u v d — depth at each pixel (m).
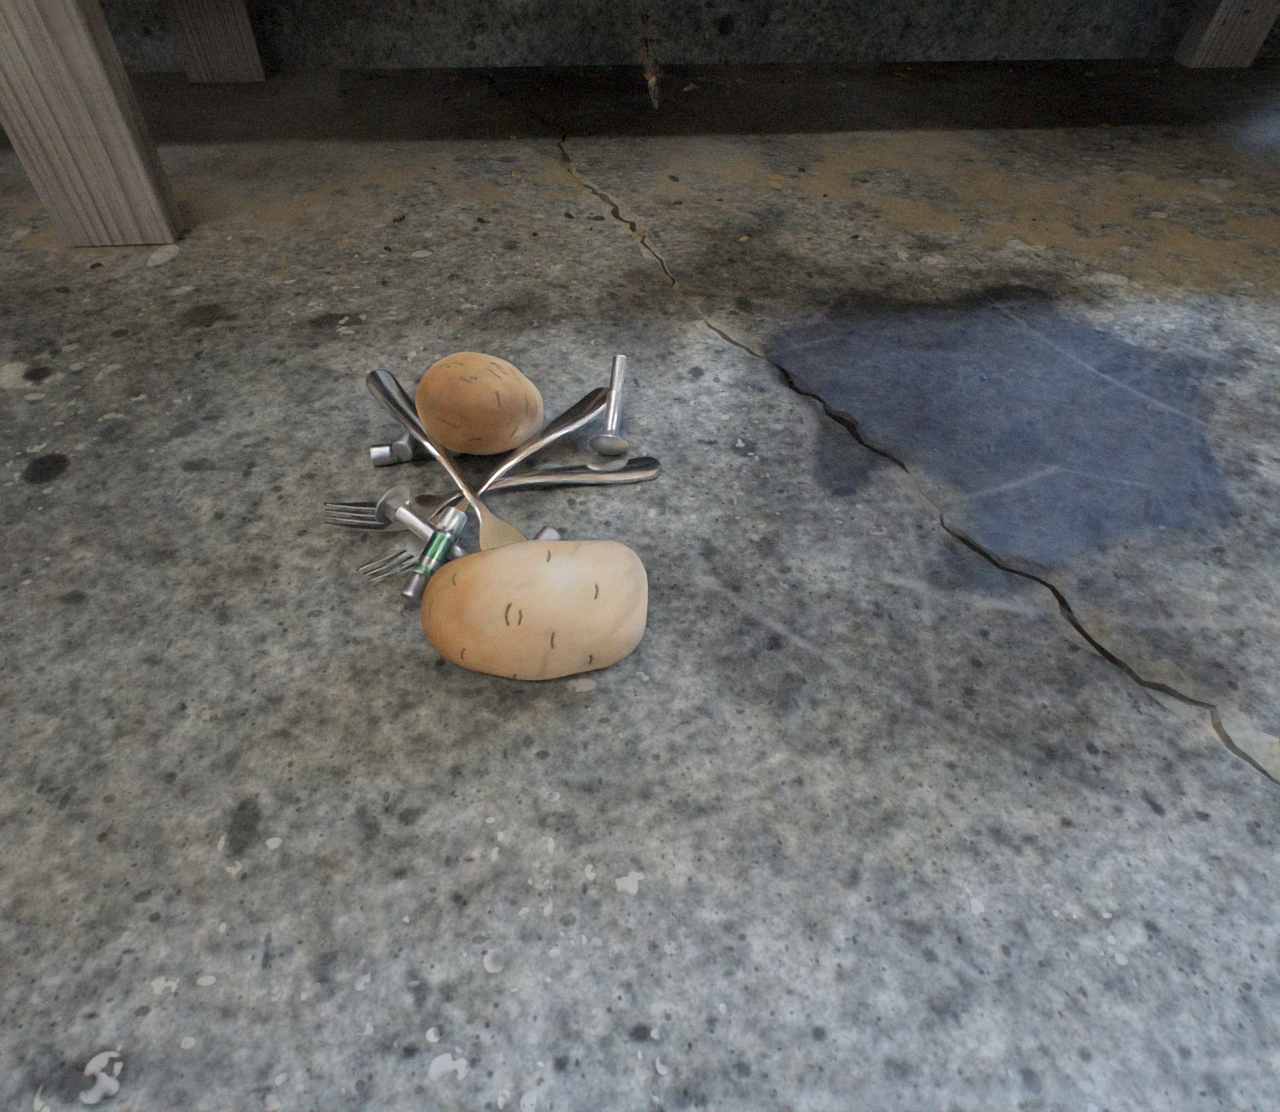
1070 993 0.293
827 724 0.368
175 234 0.667
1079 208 0.748
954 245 0.692
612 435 0.477
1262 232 0.721
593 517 0.456
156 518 0.449
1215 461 0.501
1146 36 1.051
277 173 0.767
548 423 0.478
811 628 0.405
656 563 0.433
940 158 0.822
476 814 0.335
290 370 0.548
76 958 0.295
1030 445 0.508
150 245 0.665
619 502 0.465
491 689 0.377
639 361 0.562
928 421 0.523
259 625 0.400
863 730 0.366
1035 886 0.319
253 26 0.904
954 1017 0.287
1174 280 0.658
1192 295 0.641
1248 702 0.380
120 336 0.573
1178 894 0.318
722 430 0.512
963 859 0.326
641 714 0.370
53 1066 0.272
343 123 0.857
